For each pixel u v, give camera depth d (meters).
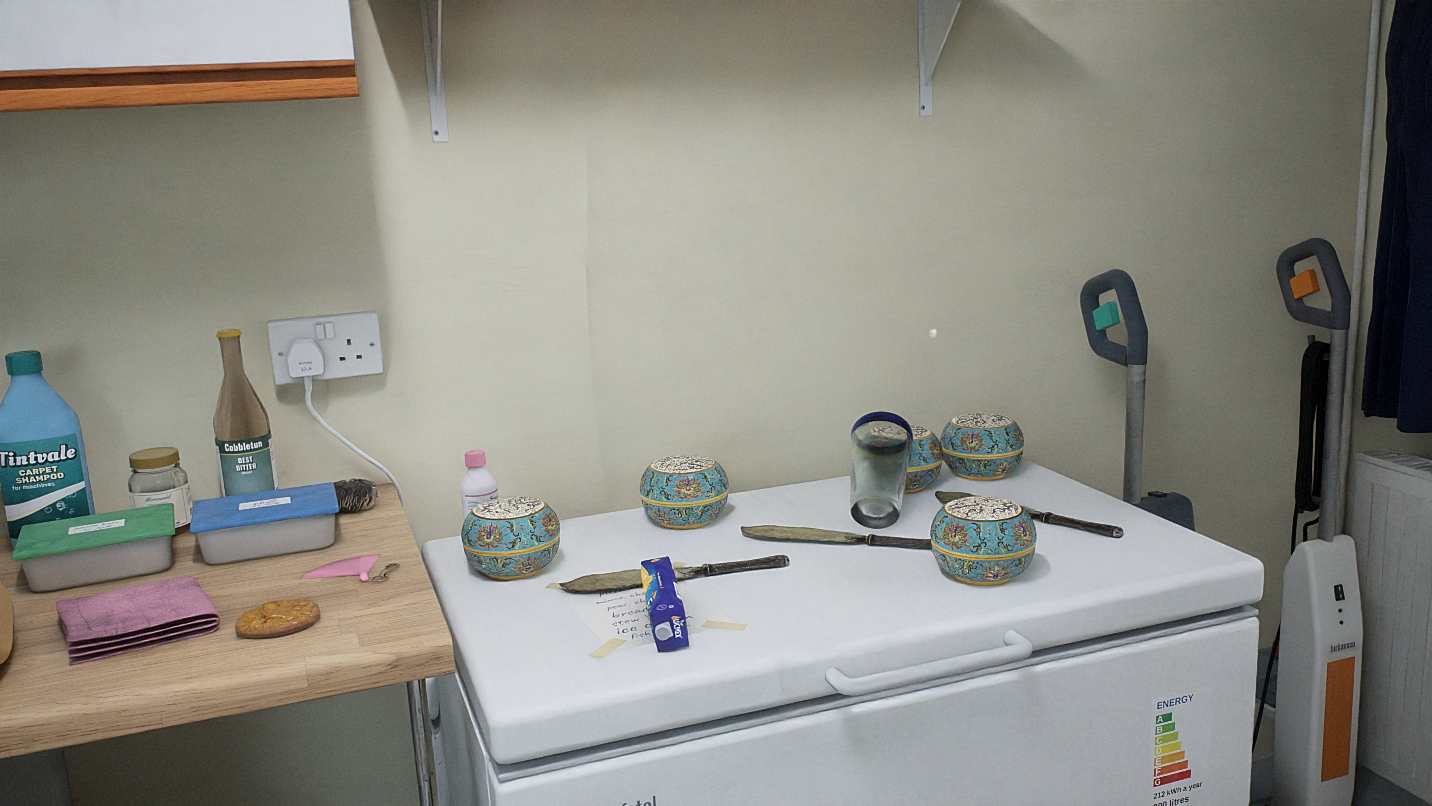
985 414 1.912
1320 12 2.183
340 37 1.358
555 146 1.778
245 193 1.652
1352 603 2.090
